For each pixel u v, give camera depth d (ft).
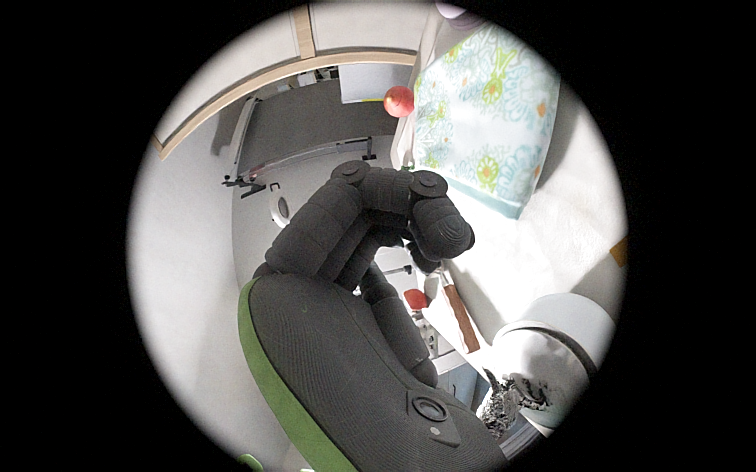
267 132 3.250
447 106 0.350
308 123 3.392
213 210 2.934
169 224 1.343
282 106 3.318
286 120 3.323
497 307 0.471
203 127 1.763
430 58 0.350
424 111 0.482
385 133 3.580
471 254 0.629
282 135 3.300
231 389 1.814
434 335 2.846
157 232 1.002
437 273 0.908
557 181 0.173
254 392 2.519
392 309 0.208
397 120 3.650
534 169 0.185
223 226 3.413
